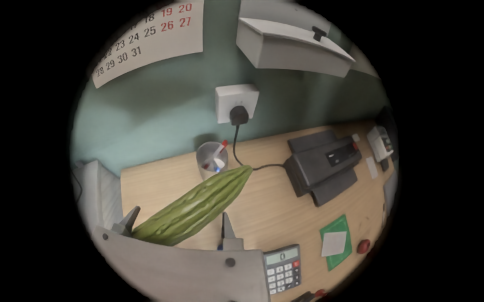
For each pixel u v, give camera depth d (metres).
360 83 0.366
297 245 0.351
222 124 0.410
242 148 0.503
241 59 0.247
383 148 0.480
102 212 0.295
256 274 0.068
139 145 0.368
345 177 0.449
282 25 0.163
